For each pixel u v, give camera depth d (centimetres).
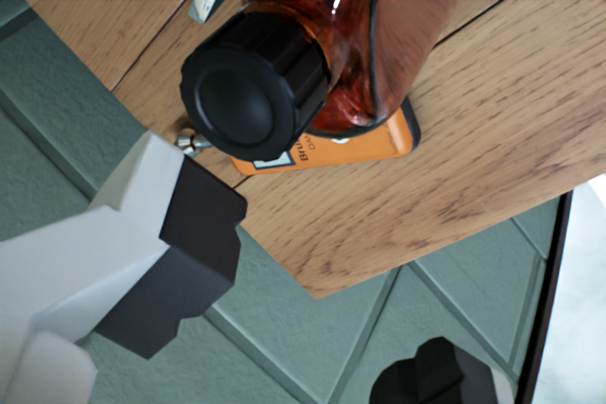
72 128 51.9
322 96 14.9
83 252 5.2
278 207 48.6
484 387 8.9
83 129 52.6
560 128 34.5
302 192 46.5
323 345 60.8
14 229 45.6
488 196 39.7
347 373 61.6
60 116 51.5
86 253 5.3
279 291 59.8
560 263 94.3
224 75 13.8
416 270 73.8
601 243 141.8
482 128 36.8
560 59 31.9
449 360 8.9
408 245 45.4
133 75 46.1
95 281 5.1
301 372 58.0
